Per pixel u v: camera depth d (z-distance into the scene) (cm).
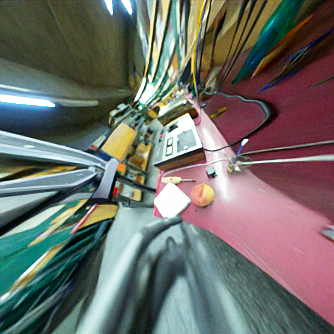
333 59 22.6
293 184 14.7
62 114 219.4
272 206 14.3
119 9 259.8
